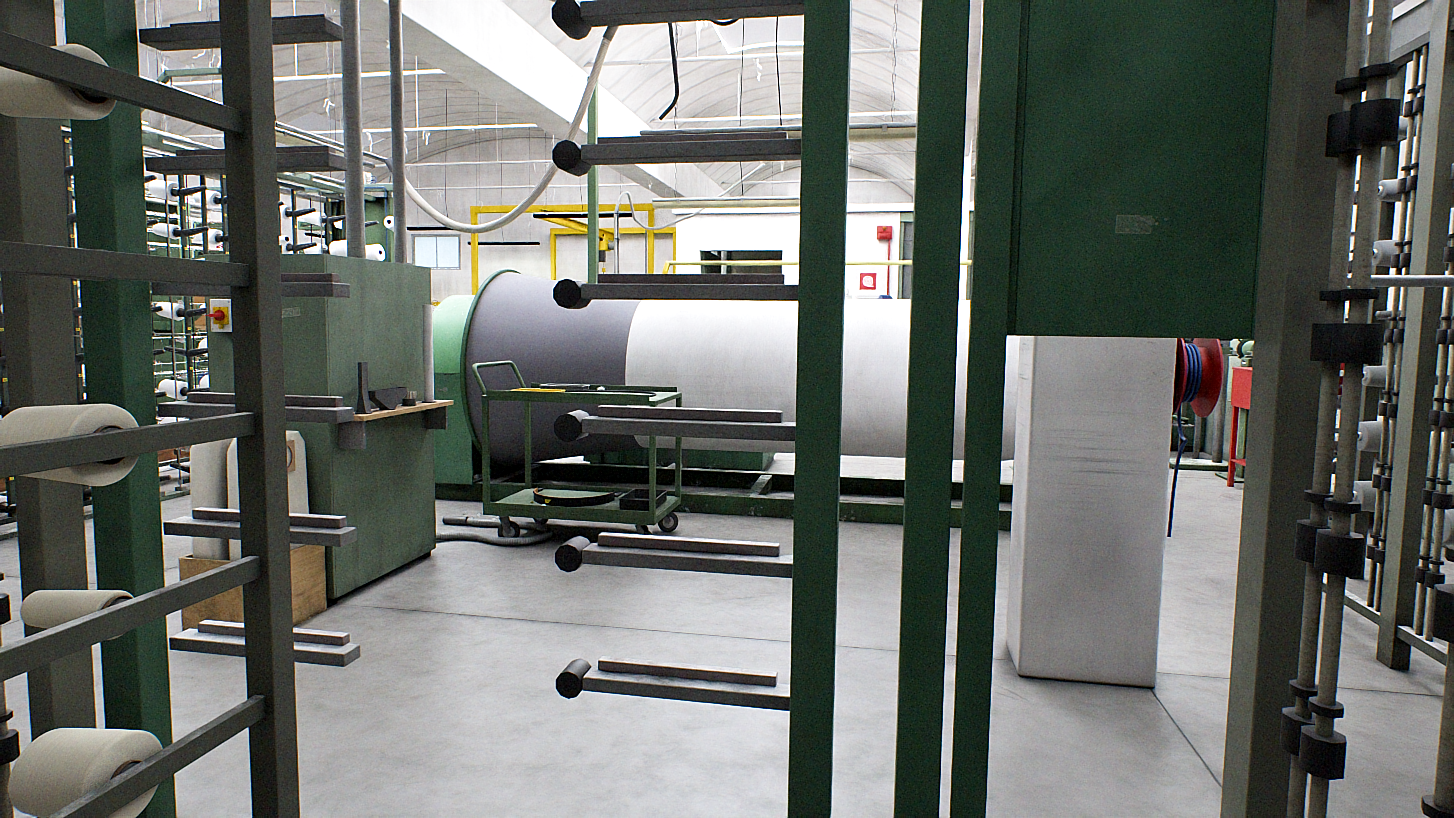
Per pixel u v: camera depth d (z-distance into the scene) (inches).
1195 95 52.86
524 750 91.18
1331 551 41.64
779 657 117.49
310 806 80.19
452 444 213.90
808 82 57.24
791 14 61.97
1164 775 87.72
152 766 52.34
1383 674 114.23
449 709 100.54
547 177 227.17
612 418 66.15
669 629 127.67
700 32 354.98
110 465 50.37
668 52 363.71
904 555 58.86
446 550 169.75
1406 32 121.82
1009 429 190.98
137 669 72.10
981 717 58.23
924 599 58.84
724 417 65.24
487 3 253.62
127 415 51.38
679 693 66.27
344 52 145.71
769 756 90.58
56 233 64.18
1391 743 95.11
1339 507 41.52
